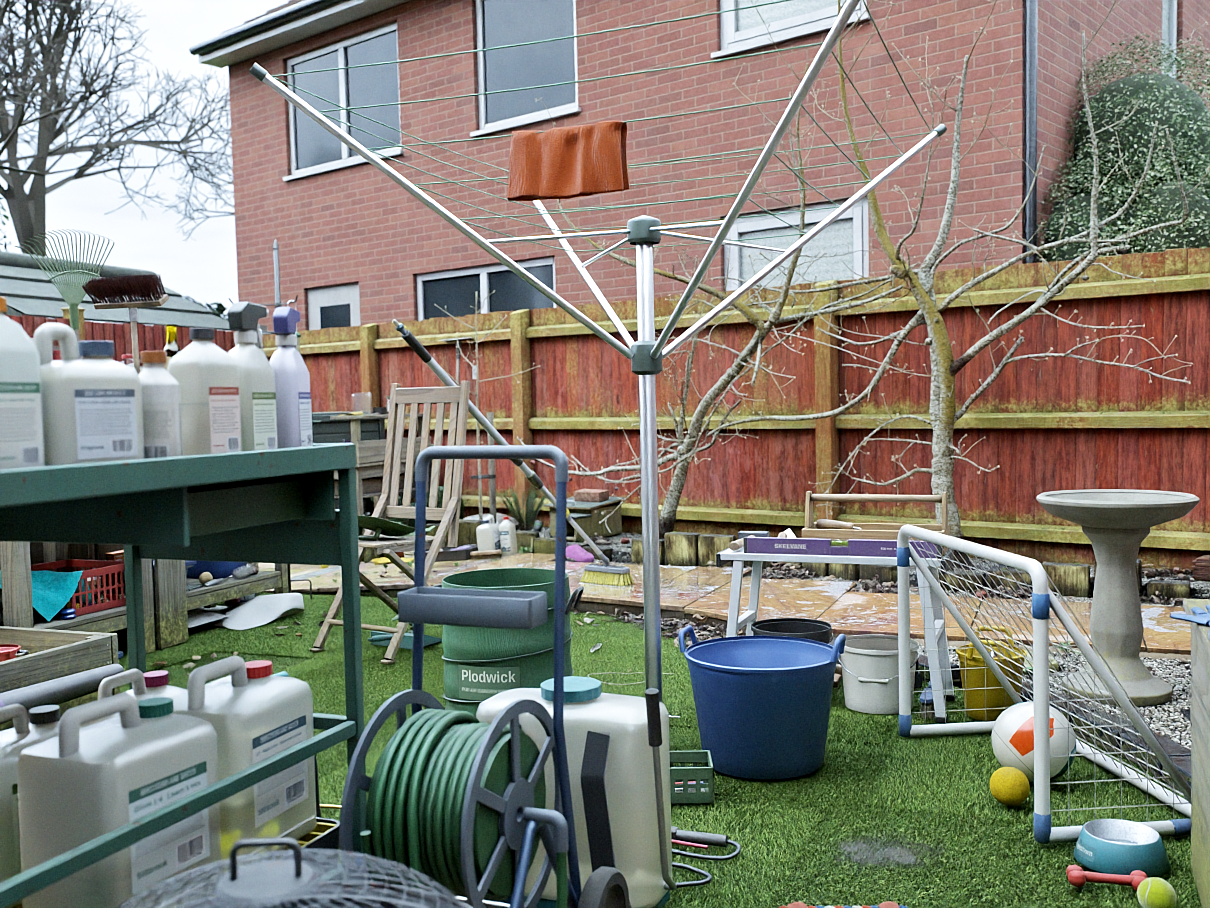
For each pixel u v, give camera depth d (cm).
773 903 230.2
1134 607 351.7
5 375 144.0
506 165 999.6
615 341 306.7
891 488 647.0
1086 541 575.0
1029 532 593.0
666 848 214.3
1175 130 731.6
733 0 847.3
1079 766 304.7
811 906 218.2
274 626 525.8
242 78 1244.9
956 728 333.3
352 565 206.2
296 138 1201.1
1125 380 568.6
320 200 1169.7
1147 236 713.6
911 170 762.2
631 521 768.1
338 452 201.7
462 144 1033.2
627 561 677.8
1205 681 212.4
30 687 345.7
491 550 682.9
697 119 869.1
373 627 455.5
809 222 816.7
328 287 1176.5
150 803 169.9
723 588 555.3
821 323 657.1
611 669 426.6
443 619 191.9
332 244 1161.2
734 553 367.4
